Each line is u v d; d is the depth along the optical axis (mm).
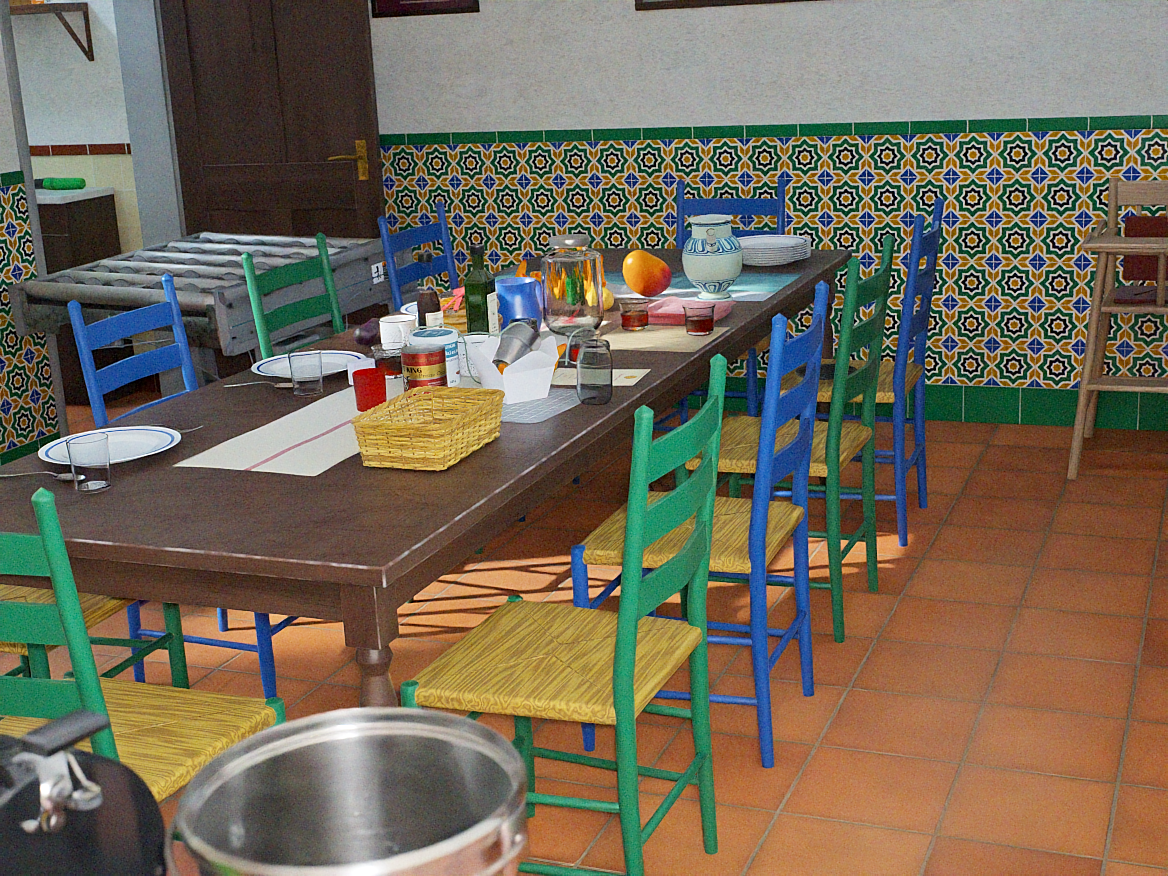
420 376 3264
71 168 6807
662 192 5967
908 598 4098
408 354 3261
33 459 2982
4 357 5503
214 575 2476
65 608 2130
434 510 2536
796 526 3382
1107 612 3936
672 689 3628
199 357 5939
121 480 2807
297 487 2705
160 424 3142
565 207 6133
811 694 3551
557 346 3388
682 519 2527
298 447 2962
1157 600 3995
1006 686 3549
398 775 954
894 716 3431
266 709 2555
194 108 6261
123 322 3775
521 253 6255
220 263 5241
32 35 6716
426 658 3882
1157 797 3030
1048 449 5353
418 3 6146
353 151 6107
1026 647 3753
